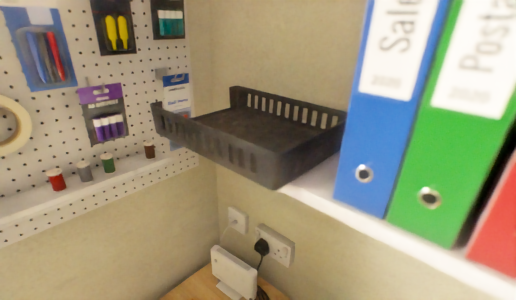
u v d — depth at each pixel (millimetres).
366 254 706
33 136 557
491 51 233
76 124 608
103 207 742
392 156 319
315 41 607
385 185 336
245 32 726
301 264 887
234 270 912
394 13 269
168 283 1034
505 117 241
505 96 236
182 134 512
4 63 491
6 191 554
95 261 777
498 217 269
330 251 785
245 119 671
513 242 268
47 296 708
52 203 534
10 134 529
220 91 867
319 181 436
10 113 519
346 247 742
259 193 907
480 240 286
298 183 429
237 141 413
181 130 509
